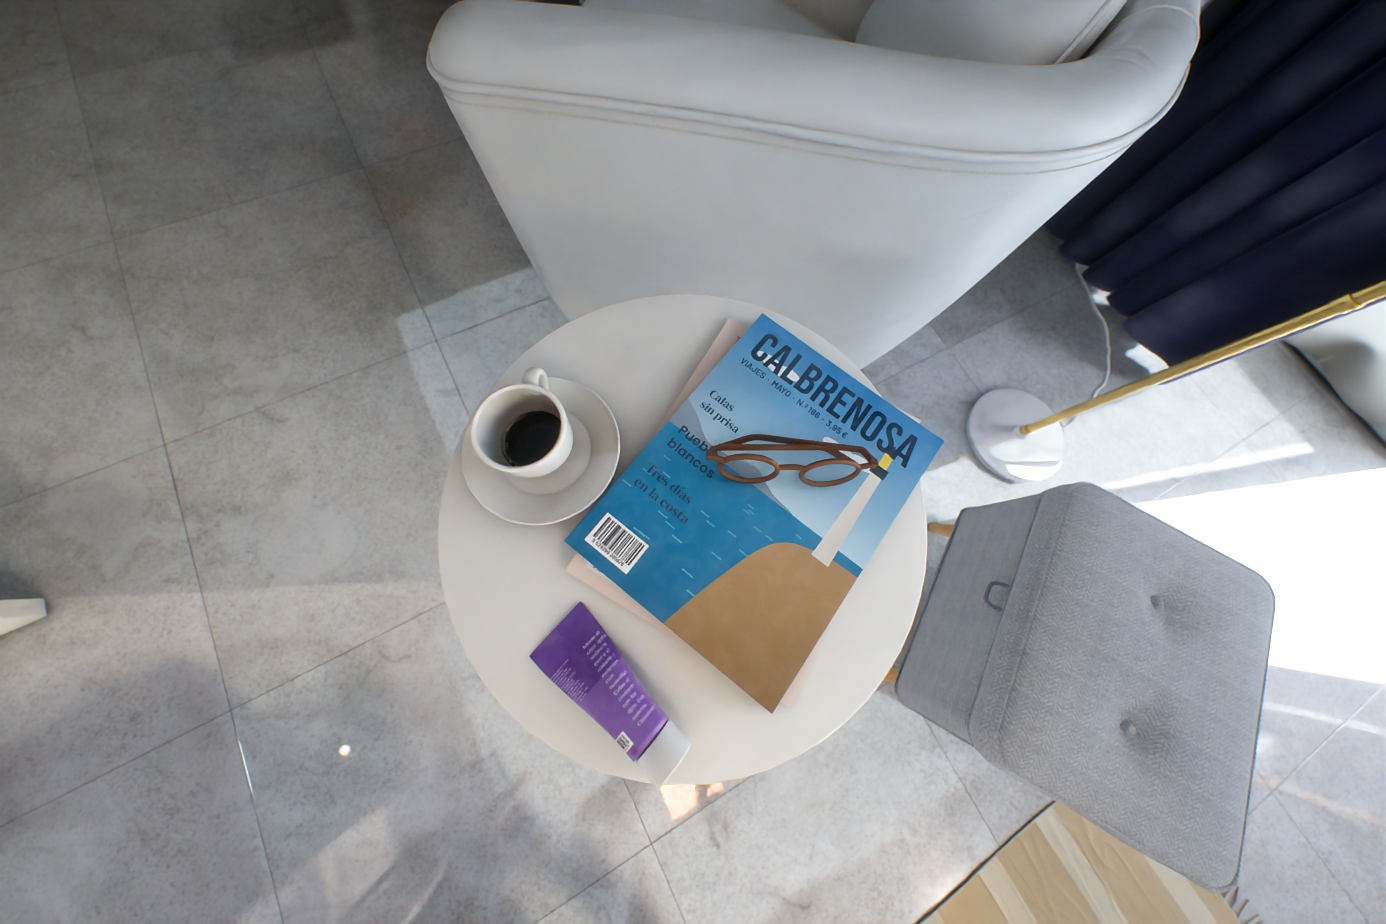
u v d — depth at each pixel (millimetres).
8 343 878
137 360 890
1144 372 1084
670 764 249
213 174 1026
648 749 253
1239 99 781
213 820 695
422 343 950
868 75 327
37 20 1110
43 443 831
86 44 1101
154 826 688
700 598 303
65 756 703
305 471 856
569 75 352
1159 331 1030
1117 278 1073
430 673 777
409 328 958
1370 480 1049
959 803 787
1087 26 368
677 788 759
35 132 1019
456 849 710
